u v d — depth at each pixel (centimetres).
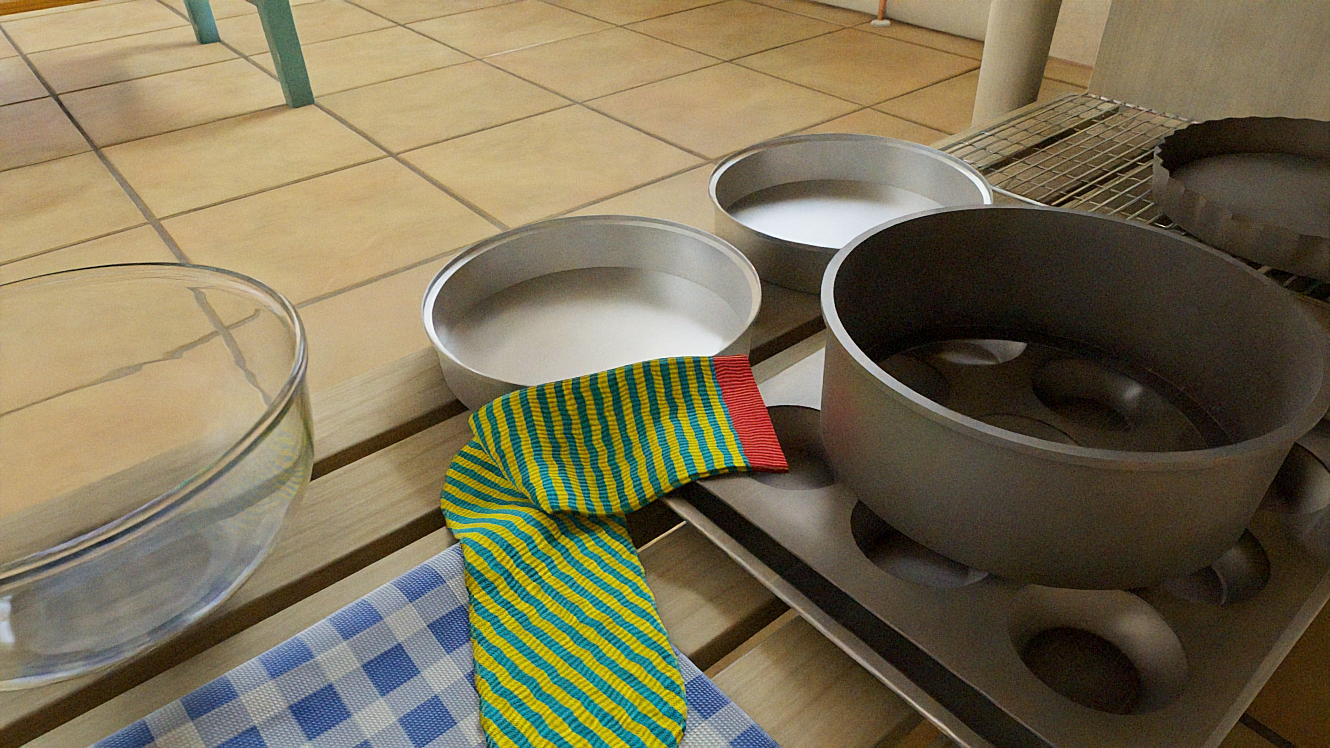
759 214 70.1
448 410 51.9
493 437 45.1
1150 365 47.6
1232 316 42.5
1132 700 34.4
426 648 36.8
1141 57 93.2
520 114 148.3
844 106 147.6
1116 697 34.5
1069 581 35.7
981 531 35.6
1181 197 62.0
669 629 38.3
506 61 172.3
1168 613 35.1
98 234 115.7
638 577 40.1
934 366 49.0
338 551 42.4
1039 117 86.2
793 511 40.2
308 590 41.8
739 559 39.3
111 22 203.8
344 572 42.7
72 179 130.6
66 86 166.2
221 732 33.4
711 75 162.4
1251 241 58.3
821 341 55.9
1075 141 81.2
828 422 42.1
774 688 35.8
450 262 57.1
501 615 37.9
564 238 62.2
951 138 82.4
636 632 37.1
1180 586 38.8
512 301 60.3
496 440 45.0
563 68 167.9
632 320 58.0
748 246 61.5
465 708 34.8
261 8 144.1
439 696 35.2
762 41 179.2
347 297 101.1
